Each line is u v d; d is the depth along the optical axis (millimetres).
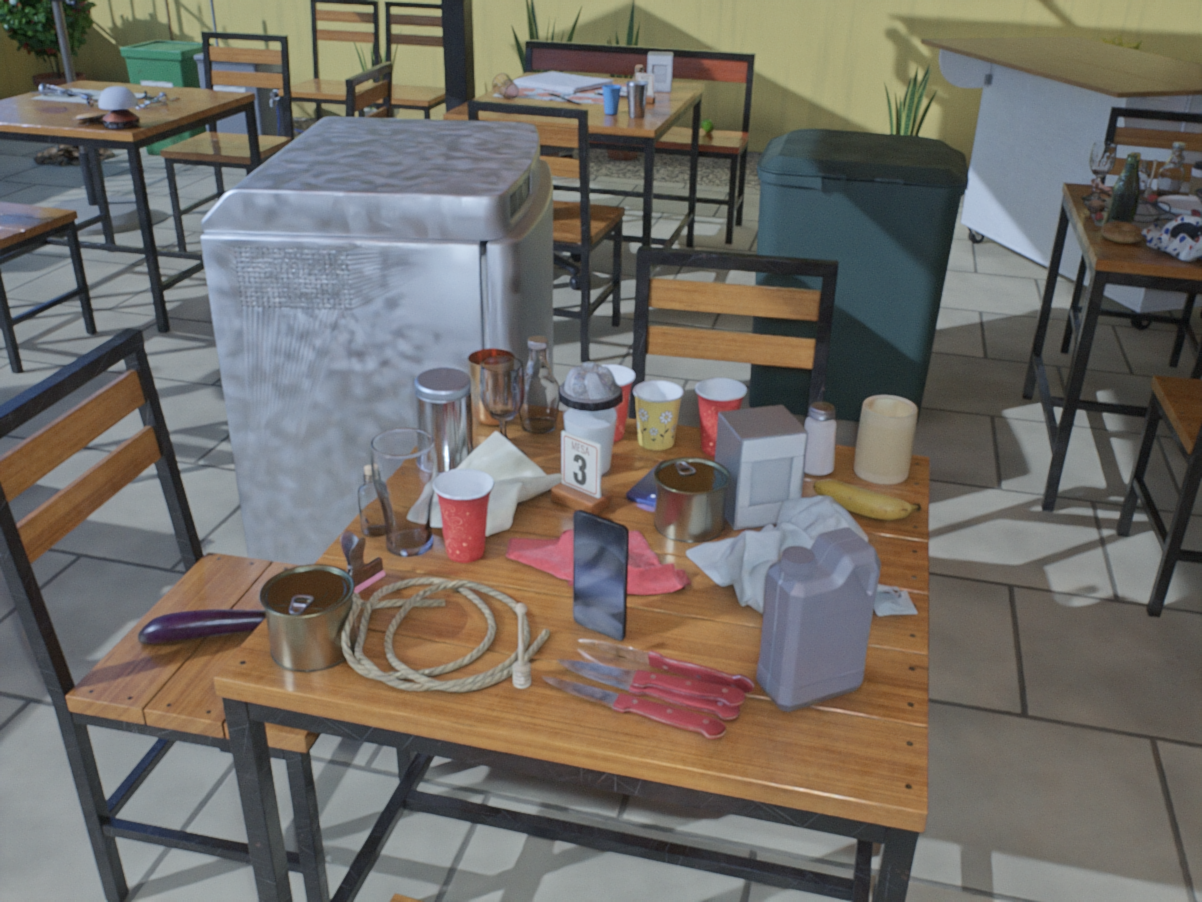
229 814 2064
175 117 4017
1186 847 2044
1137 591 2774
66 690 1677
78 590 2677
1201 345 3627
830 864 1993
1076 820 2097
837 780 1172
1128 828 2082
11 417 1556
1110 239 2913
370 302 2311
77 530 2912
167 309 4331
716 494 1553
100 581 2712
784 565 1197
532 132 2744
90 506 1733
